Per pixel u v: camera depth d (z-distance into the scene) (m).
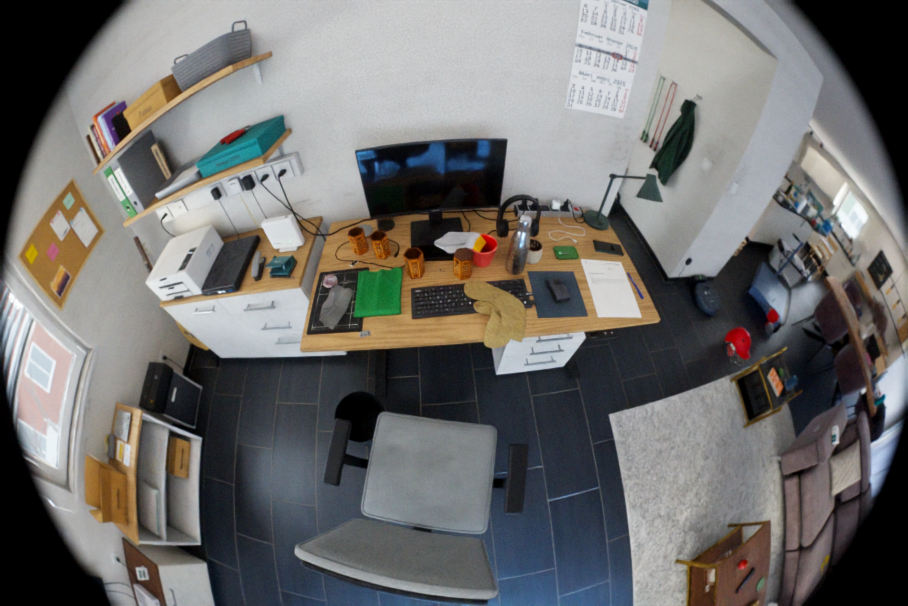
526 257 1.035
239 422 1.394
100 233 0.663
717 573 0.527
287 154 0.975
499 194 1.111
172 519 0.837
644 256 2.218
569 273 1.119
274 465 1.276
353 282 1.088
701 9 0.578
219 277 1.036
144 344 1.106
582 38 0.659
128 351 0.944
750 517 0.871
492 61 0.777
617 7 0.503
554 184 1.286
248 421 1.407
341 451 0.784
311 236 1.218
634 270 1.146
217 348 1.453
